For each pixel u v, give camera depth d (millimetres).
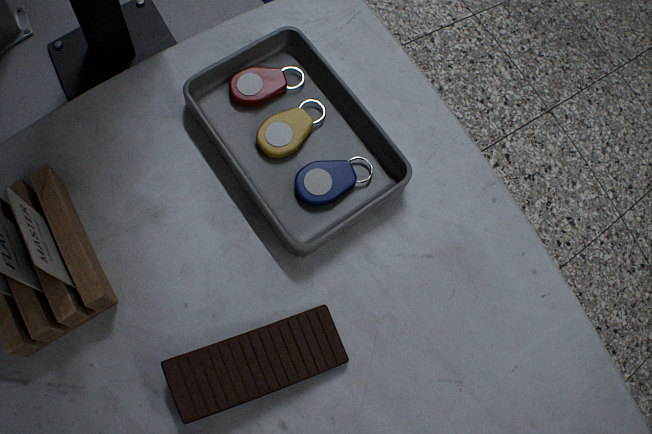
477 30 1228
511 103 1177
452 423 340
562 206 1117
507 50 1222
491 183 394
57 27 493
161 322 338
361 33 420
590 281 1074
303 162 377
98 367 323
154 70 389
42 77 474
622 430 350
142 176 364
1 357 315
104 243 348
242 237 361
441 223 380
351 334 350
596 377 360
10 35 476
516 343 361
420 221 379
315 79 397
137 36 493
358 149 385
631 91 1247
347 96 381
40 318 295
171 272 348
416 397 343
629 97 1239
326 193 364
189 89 369
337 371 342
